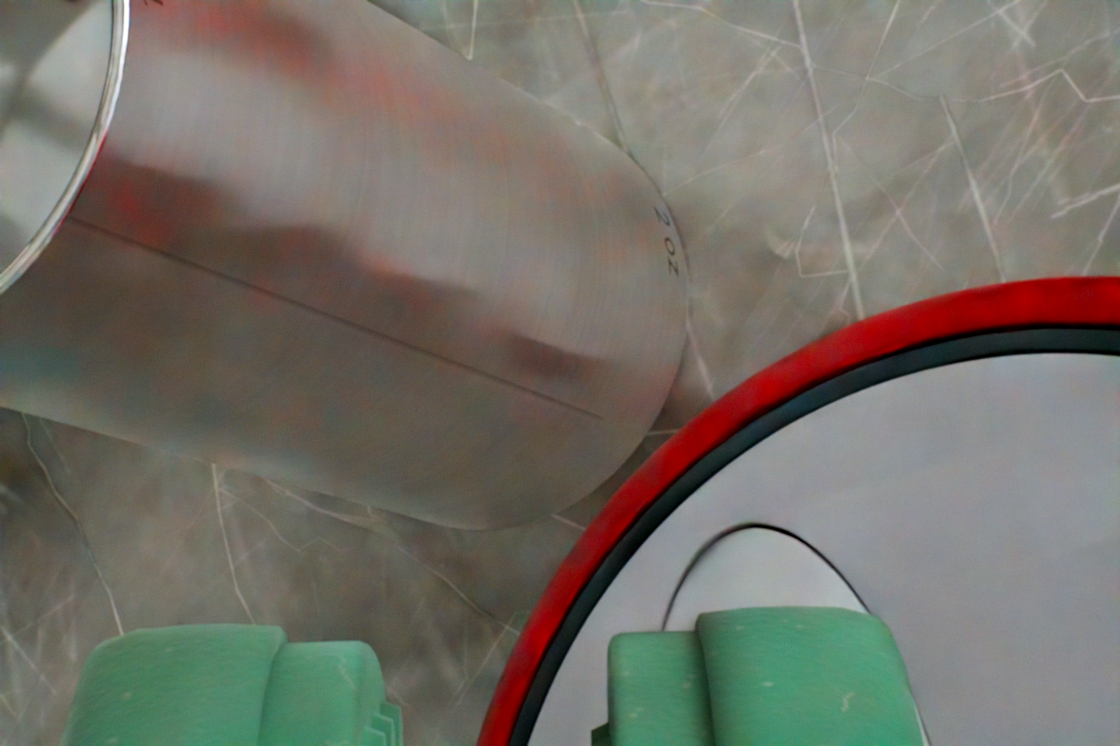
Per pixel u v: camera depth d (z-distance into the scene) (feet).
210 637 0.320
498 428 0.904
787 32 0.984
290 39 0.762
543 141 0.906
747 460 0.530
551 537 0.990
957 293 0.526
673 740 0.299
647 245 0.956
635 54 1.012
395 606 1.015
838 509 0.520
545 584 0.988
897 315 0.528
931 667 0.505
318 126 0.766
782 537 0.524
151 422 0.800
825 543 0.520
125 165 0.695
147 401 0.780
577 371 0.919
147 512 1.075
